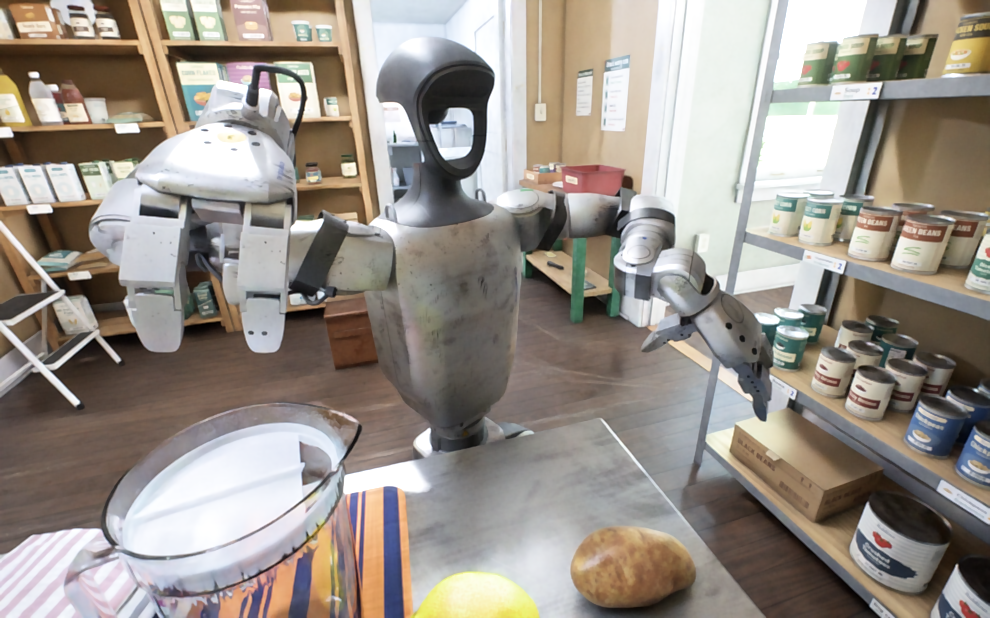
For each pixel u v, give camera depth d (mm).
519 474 503
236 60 2671
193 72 2327
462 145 6726
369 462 1722
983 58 802
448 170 500
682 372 2242
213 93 328
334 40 2776
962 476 907
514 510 457
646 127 2407
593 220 630
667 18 2110
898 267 962
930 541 1022
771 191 2917
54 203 2333
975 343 1188
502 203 631
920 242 920
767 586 1230
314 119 2534
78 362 2531
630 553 351
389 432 1883
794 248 1157
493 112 3588
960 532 1233
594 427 574
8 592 375
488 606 300
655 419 1908
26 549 424
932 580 1112
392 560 405
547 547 417
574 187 2605
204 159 273
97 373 2410
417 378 556
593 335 2642
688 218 2829
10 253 2355
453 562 406
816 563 1287
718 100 2587
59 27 2176
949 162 1188
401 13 5954
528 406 2020
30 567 397
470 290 538
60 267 2484
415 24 6593
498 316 591
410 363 548
